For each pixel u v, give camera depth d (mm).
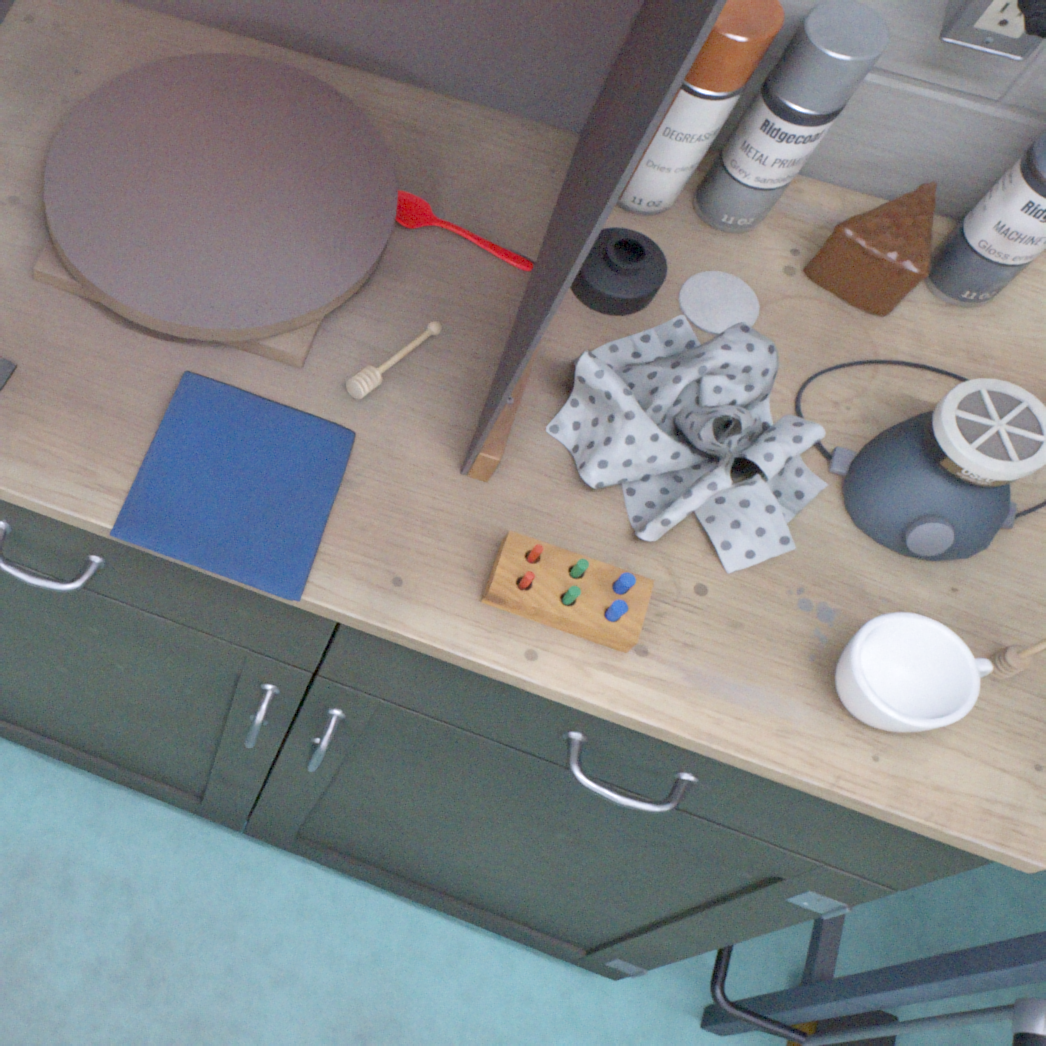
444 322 1114
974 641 991
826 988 1451
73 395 1090
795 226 1148
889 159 1127
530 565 998
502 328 1110
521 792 1248
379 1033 1746
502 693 1051
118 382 1095
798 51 986
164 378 1096
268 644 1153
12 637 1442
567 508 1042
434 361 1098
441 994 1765
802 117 1018
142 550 1055
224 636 1177
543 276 991
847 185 1166
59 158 1130
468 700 1090
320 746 1230
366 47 1201
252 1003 1764
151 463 1055
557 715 1047
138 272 1081
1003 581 1011
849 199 1159
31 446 1072
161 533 1031
